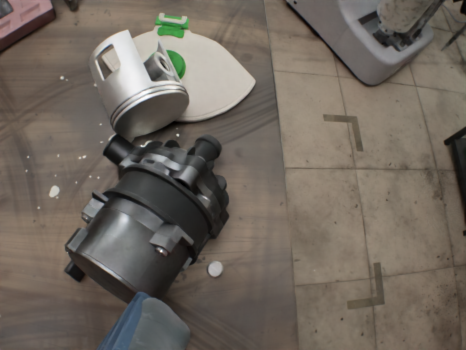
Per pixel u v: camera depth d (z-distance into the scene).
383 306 1.203
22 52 0.338
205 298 0.297
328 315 1.162
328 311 1.166
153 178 0.237
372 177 1.358
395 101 1.503
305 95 1.421
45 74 0.335
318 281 1.193
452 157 1.471
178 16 0.384
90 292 0.281
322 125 1.390
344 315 1.170
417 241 1.308
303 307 1.157
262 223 0.326
